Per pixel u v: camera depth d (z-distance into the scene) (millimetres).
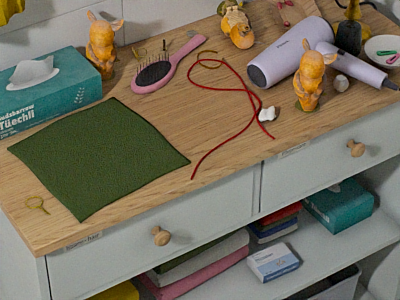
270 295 2207
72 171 1793
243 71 2025
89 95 1930
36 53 1979
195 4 2139
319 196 2355
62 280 1774
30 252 1717
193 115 1919
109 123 1895
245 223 1986
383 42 2077
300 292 2500
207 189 1854
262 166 1912
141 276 2219
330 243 2325
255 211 1981
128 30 2077
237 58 2059
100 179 1778
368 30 2112
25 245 1730
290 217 2308
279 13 2183
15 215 1715
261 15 2179
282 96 1964
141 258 1861
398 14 2244
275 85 1990
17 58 1961
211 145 1853
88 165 1806
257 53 2072
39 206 1729
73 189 1757
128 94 1968
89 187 1762
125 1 2029
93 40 1941
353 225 2369
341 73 2020
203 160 1822
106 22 1941
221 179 1860
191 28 2141
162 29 2127
